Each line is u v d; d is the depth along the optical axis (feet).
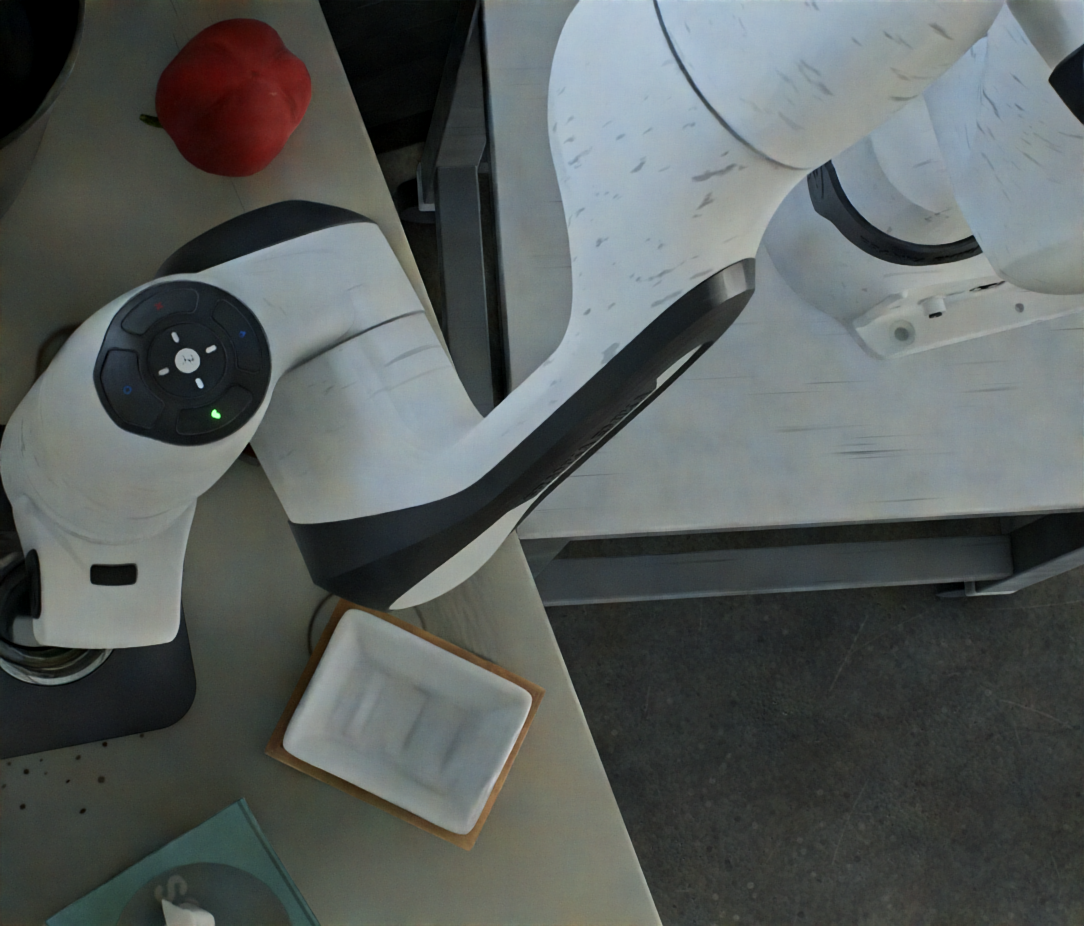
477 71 6.068
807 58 3.192
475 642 4.907
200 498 4.887
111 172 4.962
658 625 7.417
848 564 6.812
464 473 3.690
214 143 4.806
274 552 4.888
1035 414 5.493
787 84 3.218
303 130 5.019
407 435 3.749
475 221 6.835
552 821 4.872
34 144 4.370
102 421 3.548
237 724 4.831
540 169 5.448
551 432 3.597
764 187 3.375
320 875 4.807
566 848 4.868
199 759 4.814
